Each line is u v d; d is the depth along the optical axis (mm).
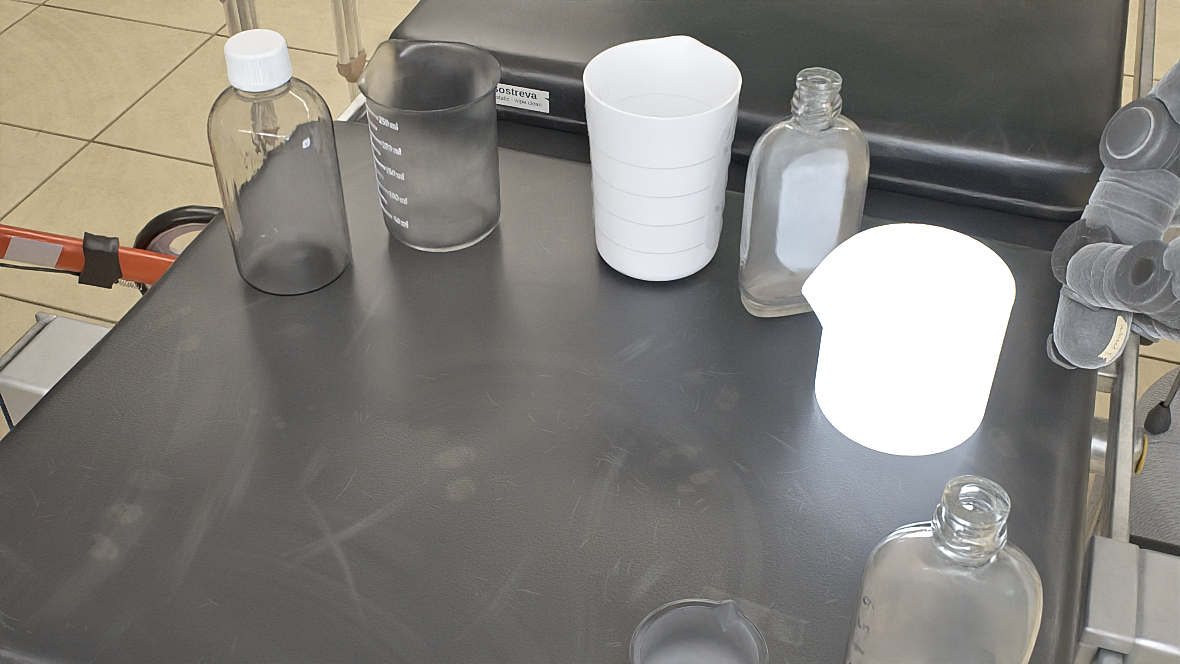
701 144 648
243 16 1903
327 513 585
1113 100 858
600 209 695
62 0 2807
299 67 2585
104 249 1841
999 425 627
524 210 758
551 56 893
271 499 591
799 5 951
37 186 2284
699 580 561
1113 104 855
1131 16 2732
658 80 702
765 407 638
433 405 638
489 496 595
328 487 597
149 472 604
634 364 661
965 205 847
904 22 934
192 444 618
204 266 724
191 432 624
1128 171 433
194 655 529
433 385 648
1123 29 932
